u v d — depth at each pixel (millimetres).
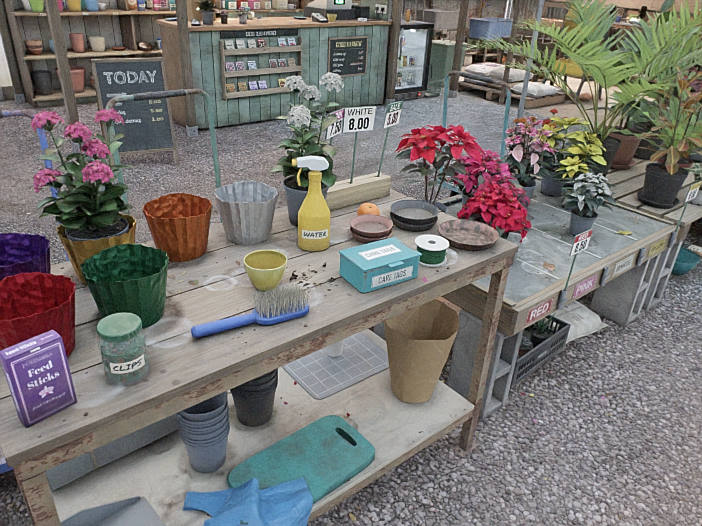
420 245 1451
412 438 1709
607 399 2236
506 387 2114
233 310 1238
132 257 1219
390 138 5405
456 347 2109
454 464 1916
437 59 7672
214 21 5285
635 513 1772
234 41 5139
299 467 1557
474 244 1583
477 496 1805
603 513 1770
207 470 1551
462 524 1707
